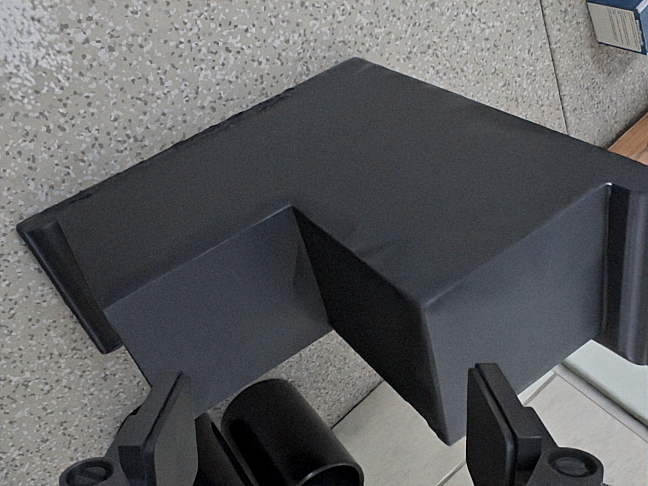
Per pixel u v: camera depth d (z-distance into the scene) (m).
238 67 0.373
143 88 0.349
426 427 0.537
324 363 0.533
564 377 0.521
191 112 0.370
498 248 0.233
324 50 0.398
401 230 0.256
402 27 0.421
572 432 0.482
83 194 0.350
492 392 0.150
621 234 0.256
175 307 0.283
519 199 0.253
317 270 0.309
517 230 0.239
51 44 0.315
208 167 0.339
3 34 0.302
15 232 0.347
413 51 0.434
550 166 0.265
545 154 0.272
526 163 0.271
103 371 0.419
